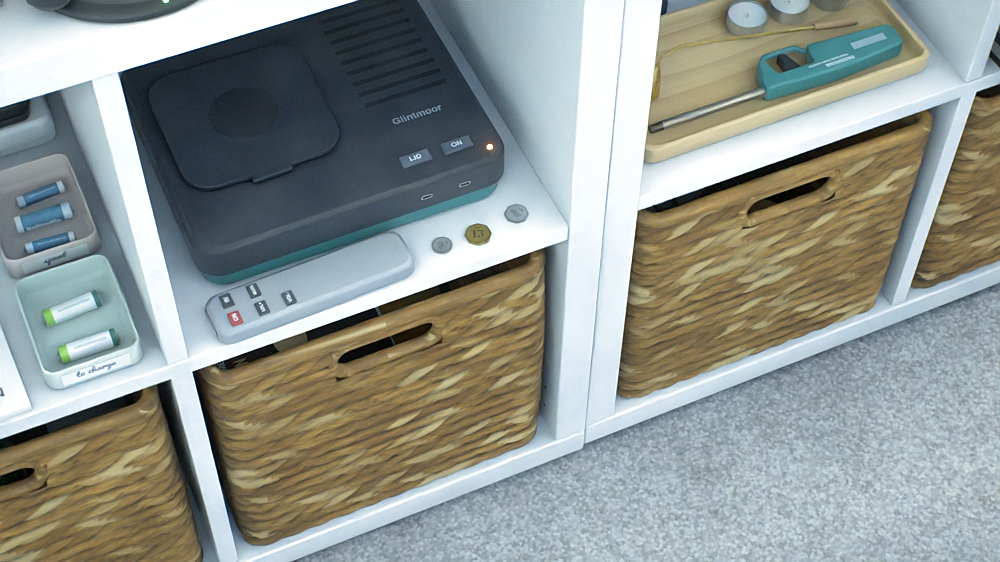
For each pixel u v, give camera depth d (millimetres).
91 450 1388
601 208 1431
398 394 1522
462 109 1441
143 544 1532
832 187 1589
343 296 1374
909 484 1747
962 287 1852
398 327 1446
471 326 1497
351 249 1395
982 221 1771
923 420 1796
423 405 1553
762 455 1767
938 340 1860
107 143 1137
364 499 1644
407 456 1617
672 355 1703
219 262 1354
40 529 1442
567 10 1264
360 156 1407
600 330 1591
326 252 1415
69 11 1058
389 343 1623
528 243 1428
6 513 1402
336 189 1384
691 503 1731
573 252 1464
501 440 1676
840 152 1558
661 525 1715
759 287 1671
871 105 1525
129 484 1450
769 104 1516
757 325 1727
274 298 1363
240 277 1385
